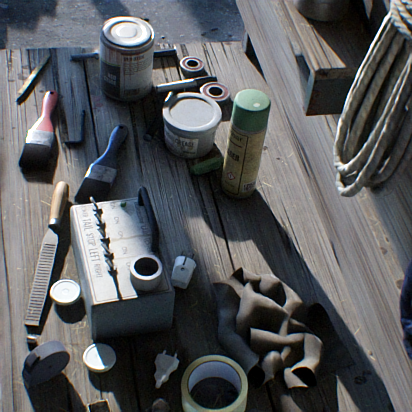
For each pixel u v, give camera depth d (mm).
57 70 1715
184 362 1261
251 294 1323
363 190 1201
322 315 1337
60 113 1624
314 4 1092
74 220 1307
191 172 1534
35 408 1184
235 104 1369
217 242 1433
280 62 1496
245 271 1361
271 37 1537
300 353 1276
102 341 1272
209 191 1516
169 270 1381
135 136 1599
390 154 856
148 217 1266
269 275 1353
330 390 1251
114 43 1578
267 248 1435
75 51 1765
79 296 1313
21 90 1650
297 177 1564
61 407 1189
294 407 1226
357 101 911
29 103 1636
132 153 1566
